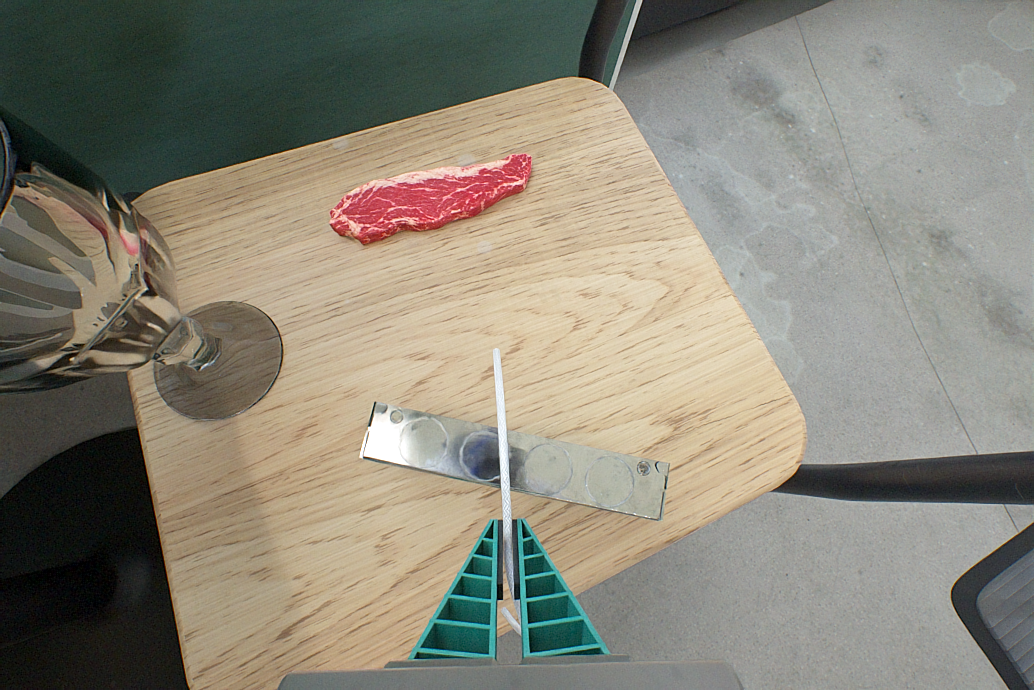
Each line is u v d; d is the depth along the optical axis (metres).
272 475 0.251
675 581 0.666
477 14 0.588
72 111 0.476
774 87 0.948
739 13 0.994
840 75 0.967
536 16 0.633
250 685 0.223
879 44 0.998
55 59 0.432
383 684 0.086
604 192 0.316
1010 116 0.959
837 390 0.765
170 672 0.589
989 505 0.725
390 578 0.240
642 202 0.315
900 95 0.960
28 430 0.675
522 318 0.286
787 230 0.850
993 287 0.839
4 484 0.653
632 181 0.320
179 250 0.285
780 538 0.692
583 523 0.253
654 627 0.647
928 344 0.799
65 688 0.577
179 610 0.230
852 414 0.755
